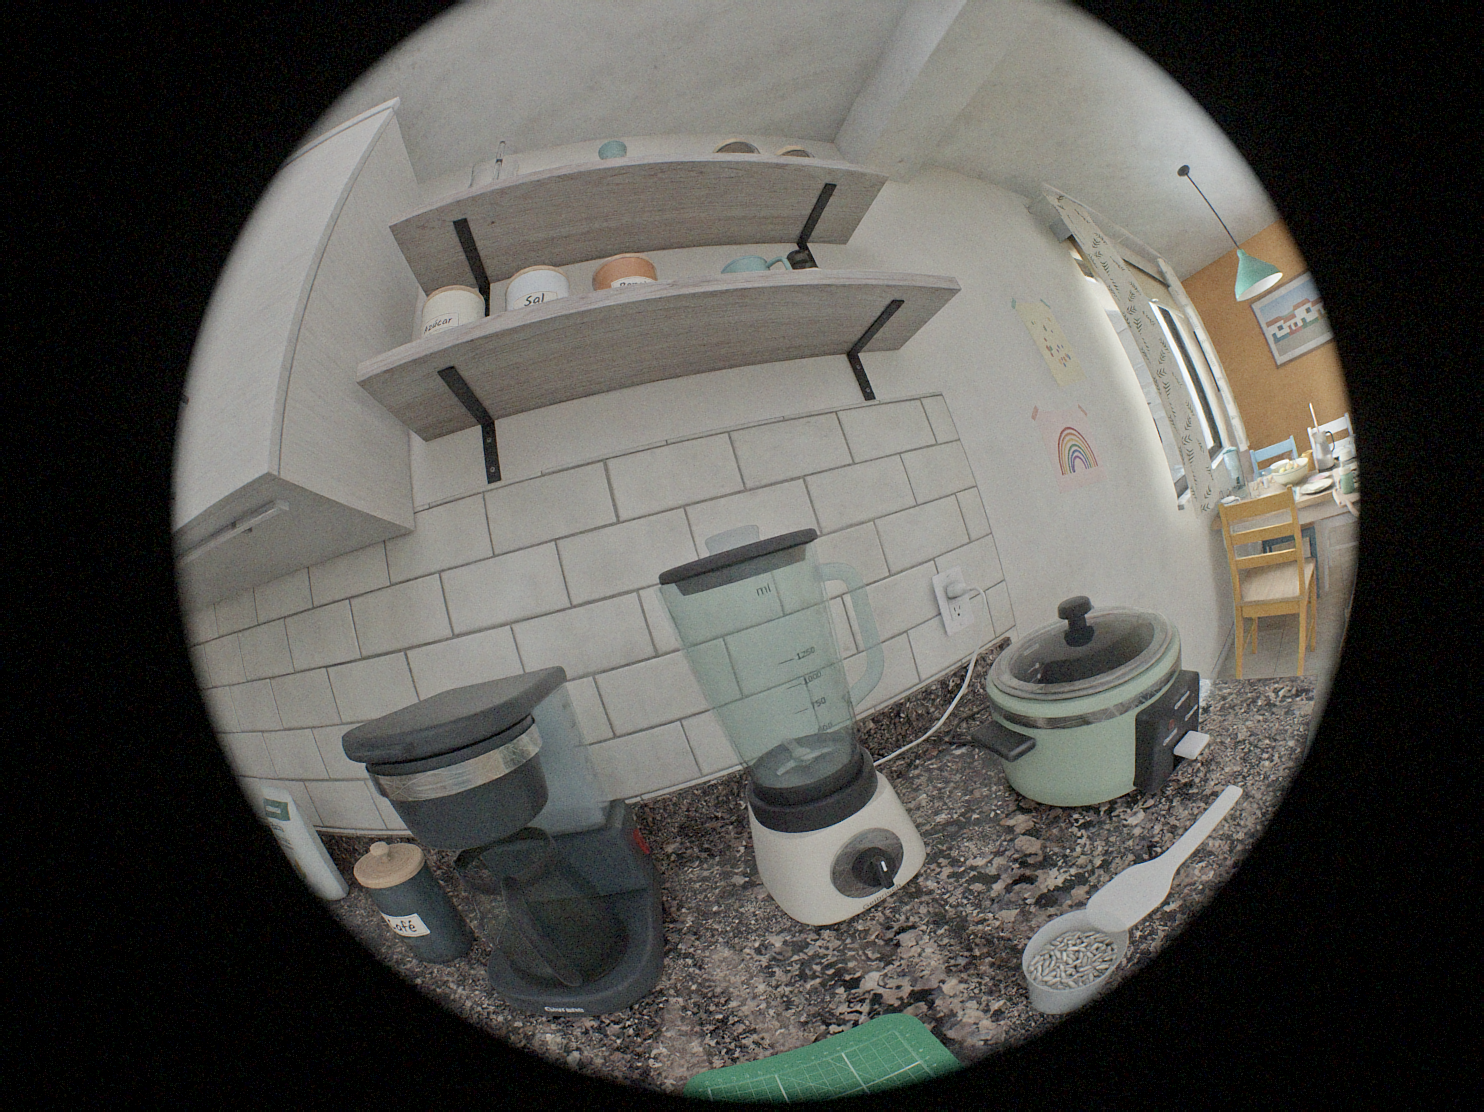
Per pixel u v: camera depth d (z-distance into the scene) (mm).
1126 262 1454
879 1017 137
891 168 928
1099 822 247
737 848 442
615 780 522
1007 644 717
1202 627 1083
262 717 313
